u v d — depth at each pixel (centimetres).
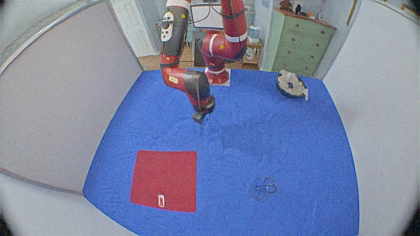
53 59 33.0
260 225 38.8
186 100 86.7
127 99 96.2
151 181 55.9
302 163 52.0
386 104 23.5
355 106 47.5
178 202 49.1
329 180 42.4
